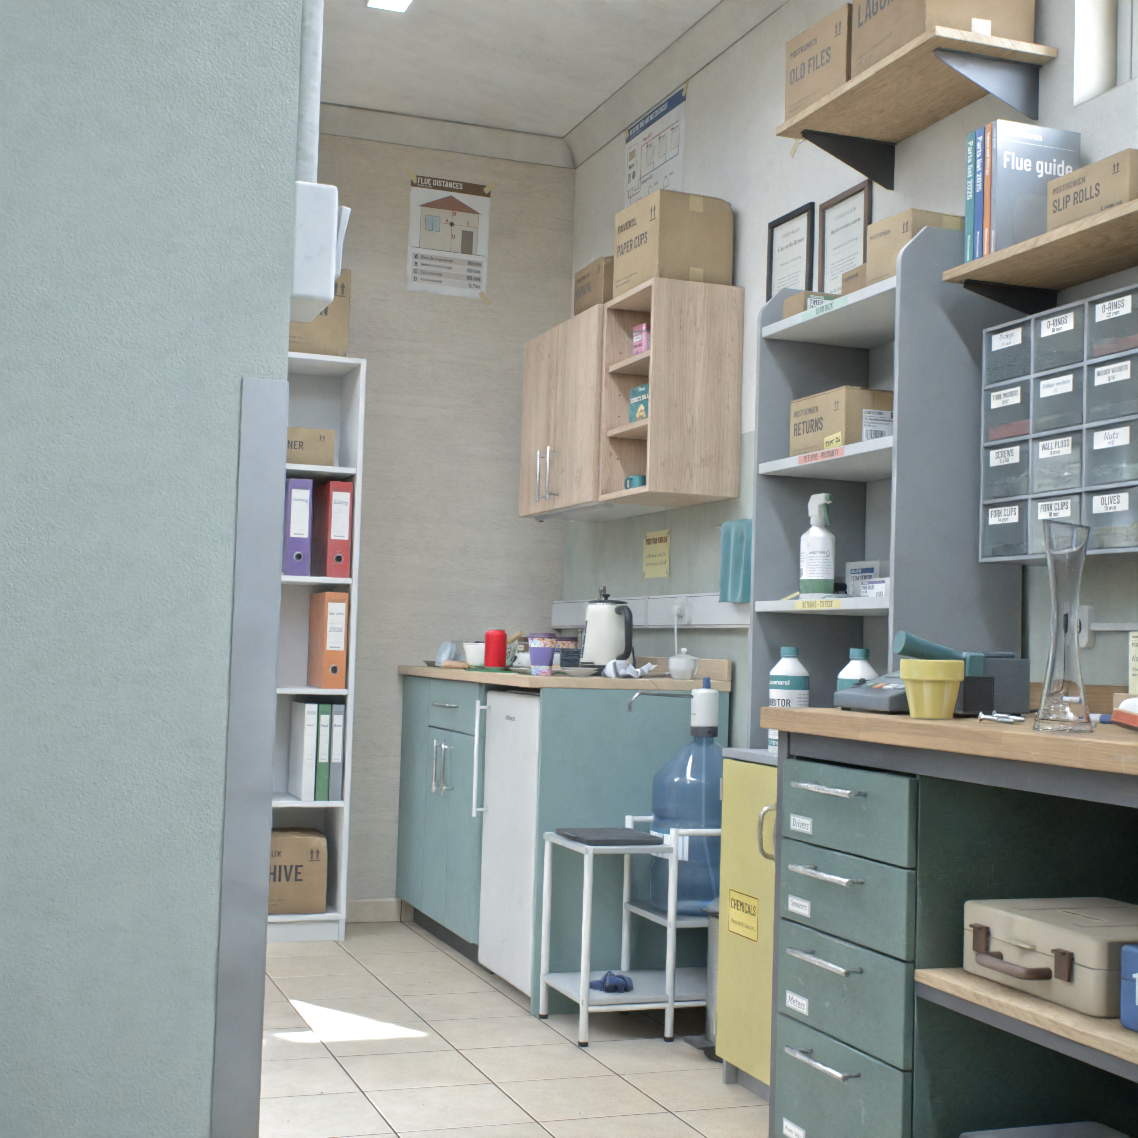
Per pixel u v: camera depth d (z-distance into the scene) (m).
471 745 4.782
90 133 1.029
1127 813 2.646
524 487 5.347
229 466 1.052
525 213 5.835
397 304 5.658
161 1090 1.022
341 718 5.213
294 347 5.226
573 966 4.252
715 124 4.750
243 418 1.054
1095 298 2.800
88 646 1.017
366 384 5.609
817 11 4.177
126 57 1.039
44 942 1.002
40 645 1.007
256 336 1.061
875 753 2.630
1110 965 2.187
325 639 5.200
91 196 1.028
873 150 3.752
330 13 4.731
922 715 2.568
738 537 4.274
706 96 4.821
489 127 5.710
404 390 5.655
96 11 1.033
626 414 4.761
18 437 1.007
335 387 5.537
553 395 5.110
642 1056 3.821
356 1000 4.323
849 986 2.647
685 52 4.880
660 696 4.366
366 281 5.622
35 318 1.013
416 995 4.409
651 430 4.392
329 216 1.090
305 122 1.119
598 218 5.655
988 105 3.424
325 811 5.467
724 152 4.680
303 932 5.150
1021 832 2.574
